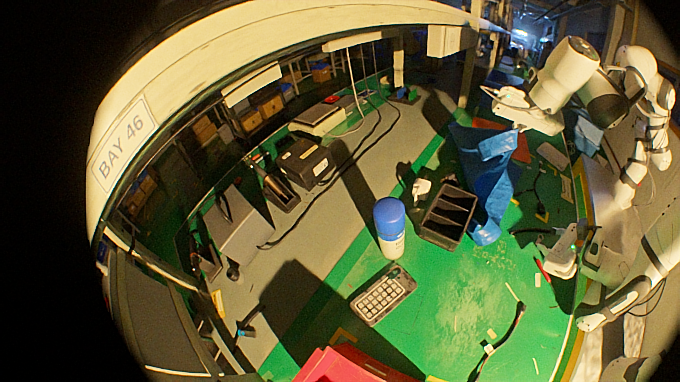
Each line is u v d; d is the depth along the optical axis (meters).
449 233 0.498
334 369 0.284
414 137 0.776
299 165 0.549
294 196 0.551
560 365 0.628
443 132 0.799
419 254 0.472
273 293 0.392
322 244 0.489
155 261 0.198
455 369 0.289
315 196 0.591
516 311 0.359
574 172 0.765
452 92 1.102
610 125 0.203
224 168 1.917
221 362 0.431
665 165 0.197
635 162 0.364
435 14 0.291
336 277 0.433
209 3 1.081
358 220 0.537
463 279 0.426
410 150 0.723
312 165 0.559
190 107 0.156
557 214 0.528
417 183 0.533
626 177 0.425
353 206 0.567
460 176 0.637
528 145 0.766
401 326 0.362
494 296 0.392
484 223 0.464
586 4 1.177
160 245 1.099
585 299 0.276
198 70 0.063
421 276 0.436
